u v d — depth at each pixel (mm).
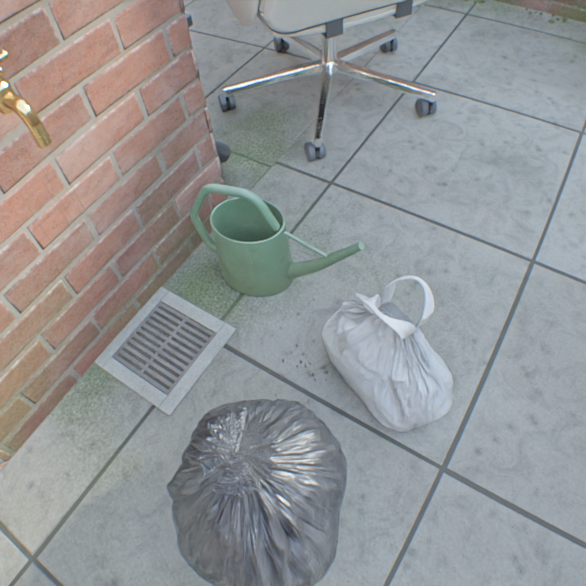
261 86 1618
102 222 1004
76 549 912
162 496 962
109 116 904
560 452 933
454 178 1409
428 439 979
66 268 971
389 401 905
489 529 867
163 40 936
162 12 904
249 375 1105
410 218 1335
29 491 986
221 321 1190
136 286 1189
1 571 894
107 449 1029
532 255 1221
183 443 1024
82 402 1100
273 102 1715
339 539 885
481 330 1113
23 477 1005
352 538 884
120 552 904
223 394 1083
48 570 892
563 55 1750
